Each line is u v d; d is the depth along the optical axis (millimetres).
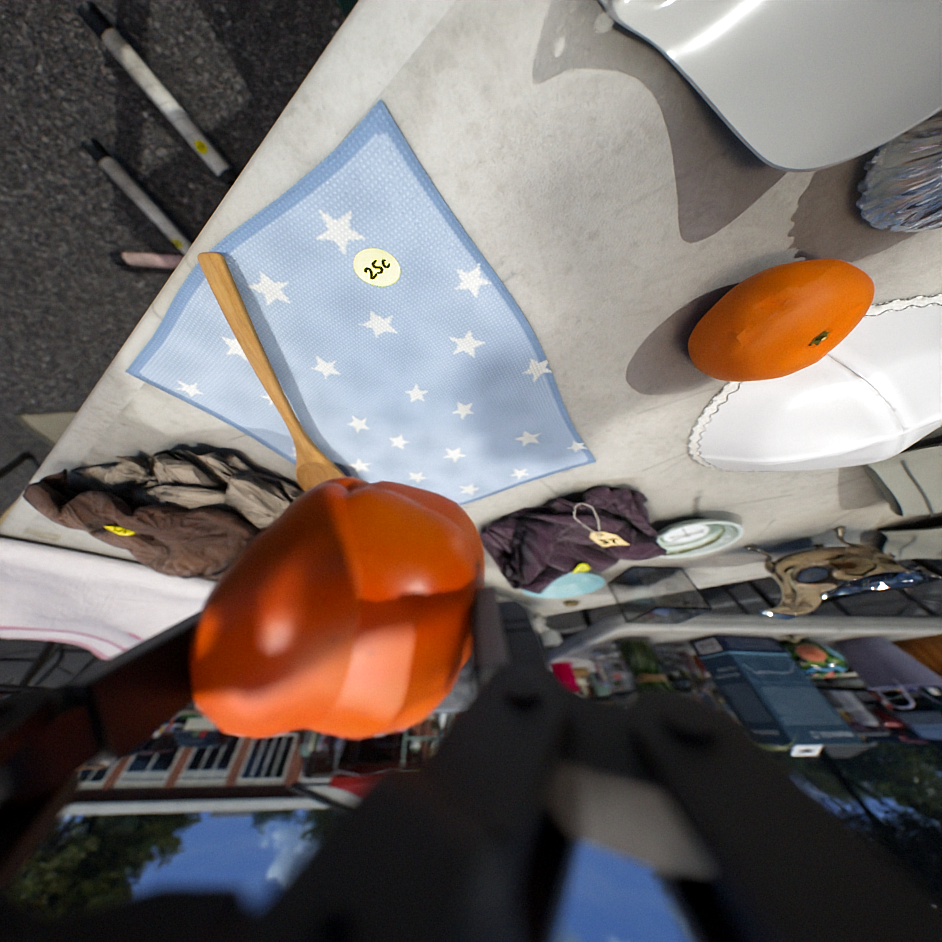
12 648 3724
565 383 213
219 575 363
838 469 287
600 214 143
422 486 300
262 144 128
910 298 172
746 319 147
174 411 229
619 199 139
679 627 754
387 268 159
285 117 121
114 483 266
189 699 76
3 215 625
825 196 139
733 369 166
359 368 202
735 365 163
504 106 118
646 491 311
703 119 121
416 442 254
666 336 188
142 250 672
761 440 220
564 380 211
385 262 157
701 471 288
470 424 240
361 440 252
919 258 158
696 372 207
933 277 165
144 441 252
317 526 69
